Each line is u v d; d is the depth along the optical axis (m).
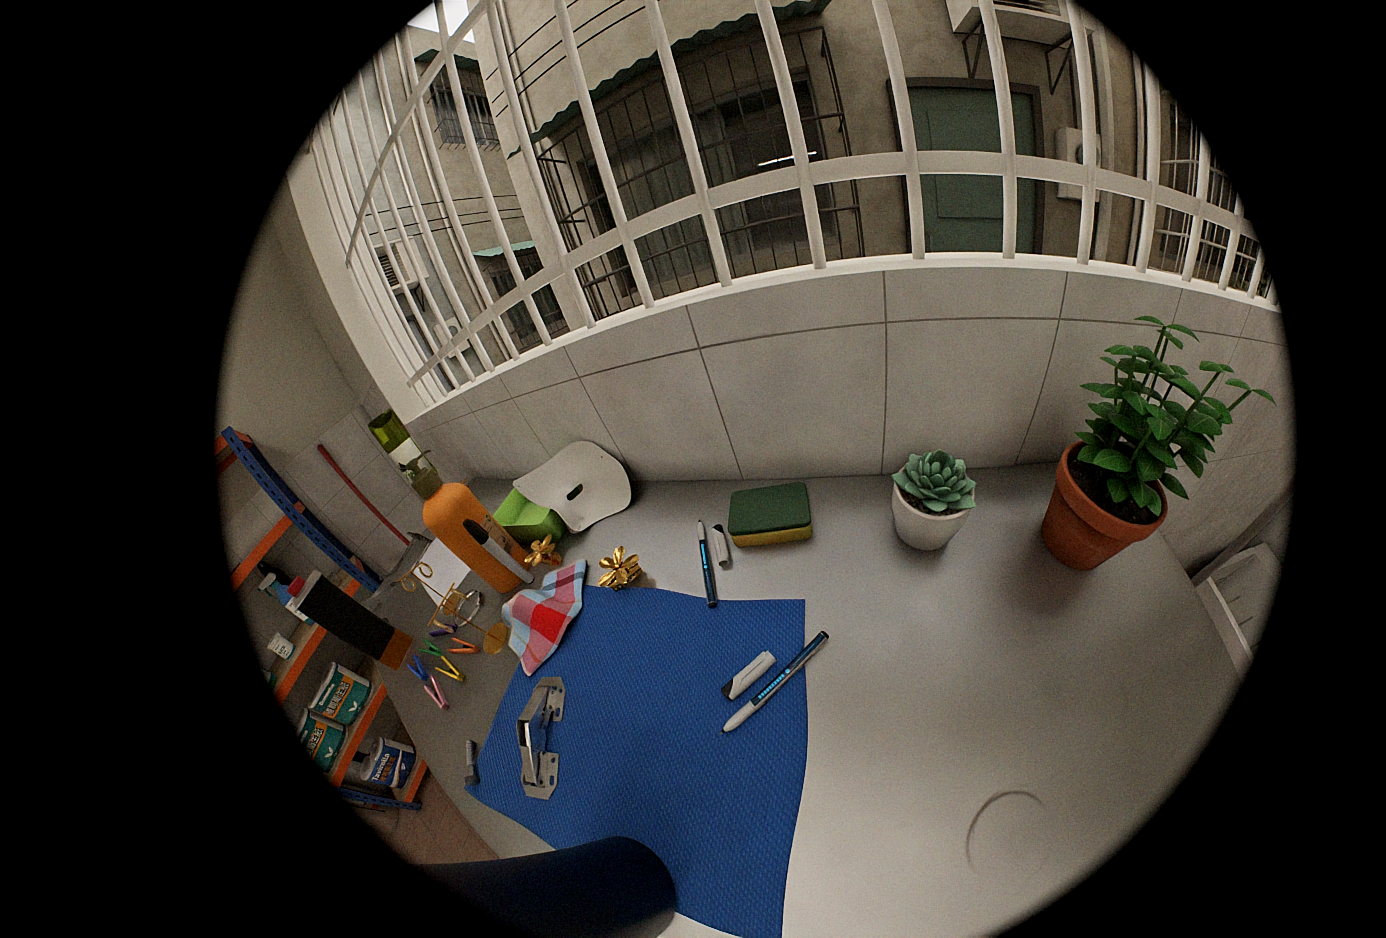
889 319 0.251
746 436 0.376
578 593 0.304
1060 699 0.117
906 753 0.136
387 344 0.558
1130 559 0.161
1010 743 0.112
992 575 0.221
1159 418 0.090
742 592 0.283
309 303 0.362
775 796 0.131
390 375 0.581
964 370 0.262
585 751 0.164
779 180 0.257
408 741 0.473
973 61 0.676
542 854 0.056
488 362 0.508
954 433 0.310
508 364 0.490
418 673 0.203
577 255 0.343
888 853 0.082
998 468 0.318
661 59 0.170
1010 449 0.304
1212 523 0.247
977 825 0.077
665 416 0.381
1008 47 0.527
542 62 0.886
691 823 0.118
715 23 0.797
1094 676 0.114
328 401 0.537
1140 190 0.119
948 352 0.255
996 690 0.146
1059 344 0.212
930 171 0.215
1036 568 0.207
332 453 0.558
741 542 0.322
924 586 0.238
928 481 0.232
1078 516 0.165
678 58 0.967
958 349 0.251
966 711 0.144
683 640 0.250
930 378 0.277
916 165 0.213
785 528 0.304
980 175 1.109
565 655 0.245
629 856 0.083
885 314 0.249
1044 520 0.227
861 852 0.087
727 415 0.361
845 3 0.624
